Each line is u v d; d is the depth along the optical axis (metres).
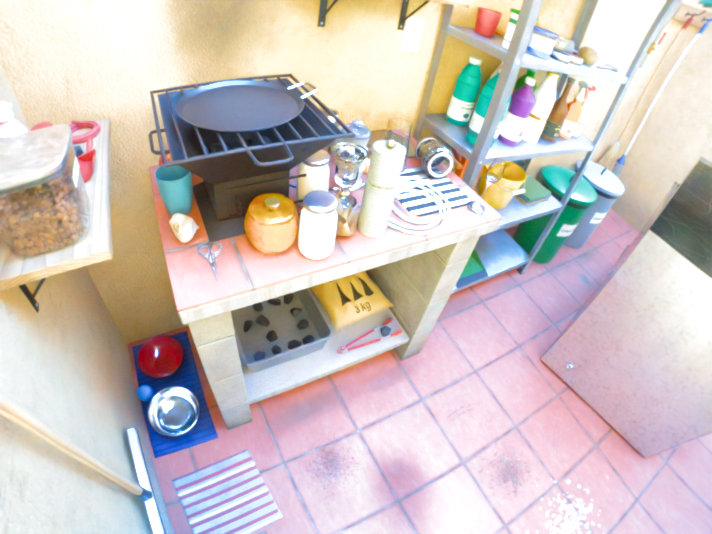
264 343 1.365
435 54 1.150
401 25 1.037
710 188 0.858
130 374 1.319
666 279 1.062
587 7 1.264
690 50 1.923
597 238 2.468
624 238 2.542
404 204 1.003
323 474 1.220
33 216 0.447
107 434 0.805
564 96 1.245
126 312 1.329
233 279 0.754
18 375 0.470
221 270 0.766
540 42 0.949
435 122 1.286
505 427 1.419
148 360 1.391
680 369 1.101
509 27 0.915
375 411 1.416
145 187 1.034
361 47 1.044
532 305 1.916
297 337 1.404
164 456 1.166
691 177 0.891
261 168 0.757
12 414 0.369
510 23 0.907
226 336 0.876
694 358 1.048
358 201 0.991
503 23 1.187
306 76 1.037
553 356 1.590
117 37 0.711
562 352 1.541
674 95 2.081
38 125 0.675
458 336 1.717
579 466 1.307
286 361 1.320
